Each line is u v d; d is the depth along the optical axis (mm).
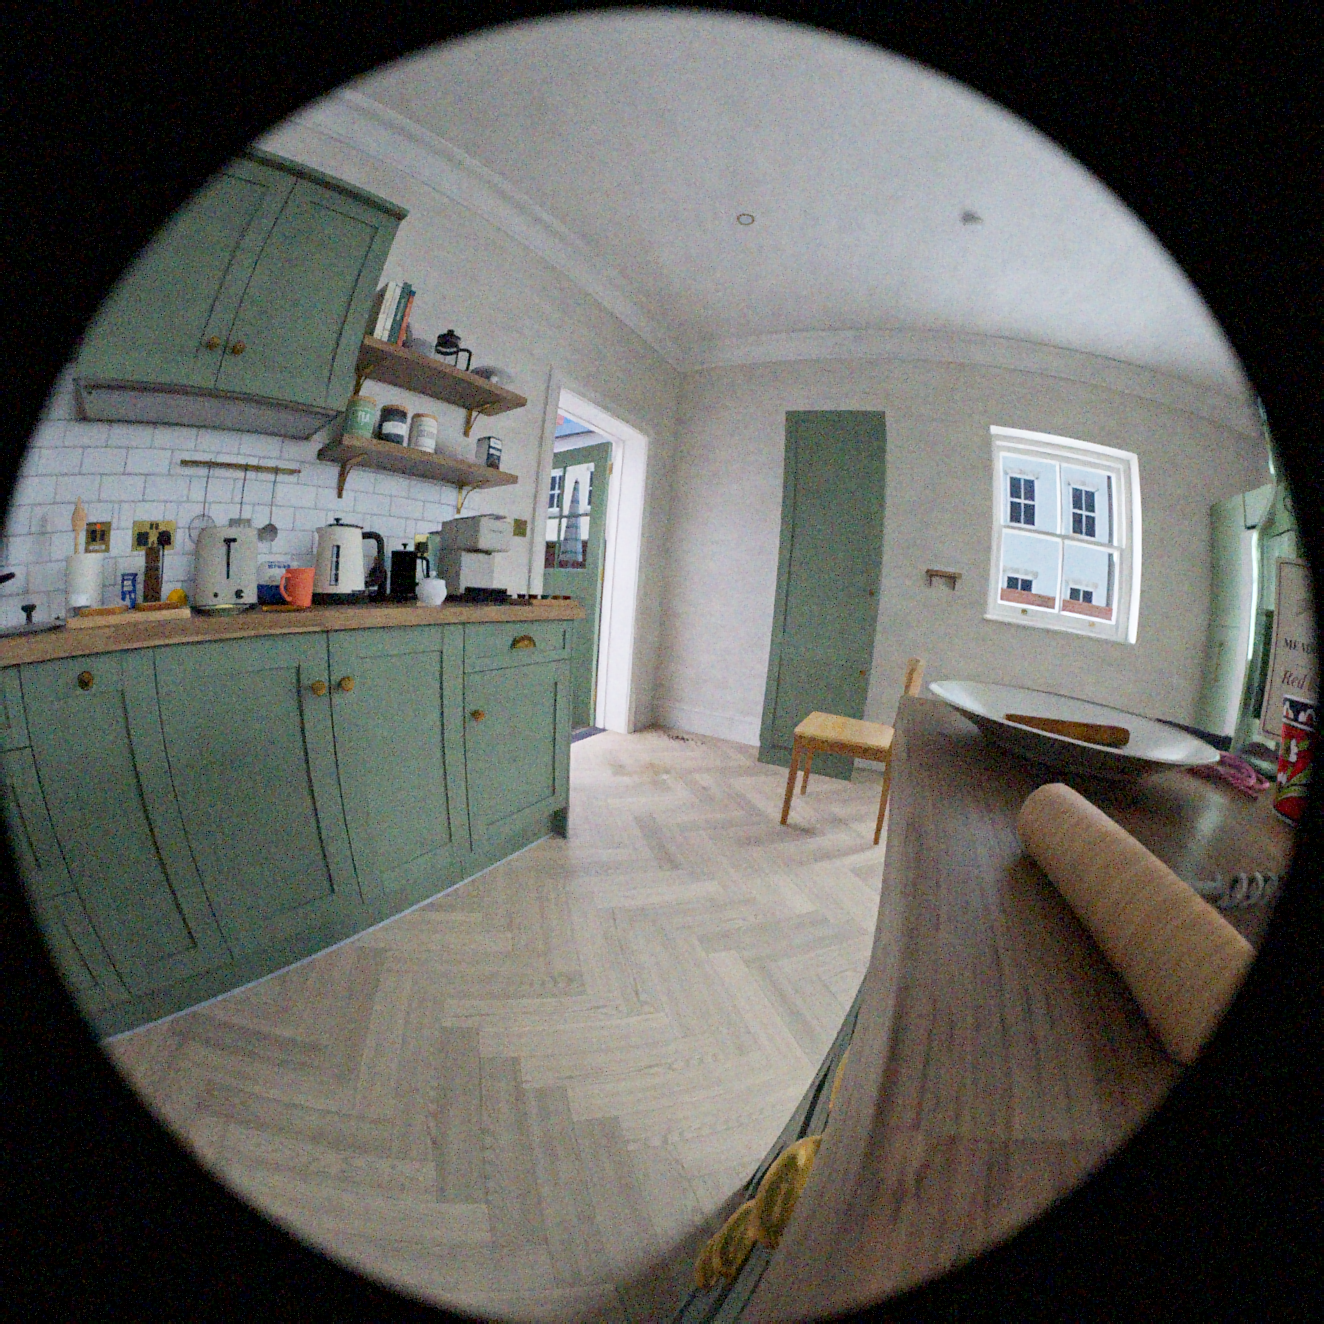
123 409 497
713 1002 982
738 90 696
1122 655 1866
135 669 474
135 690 476
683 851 1741
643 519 2999
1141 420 1515
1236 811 90
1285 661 102
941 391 2234
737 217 1472
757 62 546
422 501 1583
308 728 832
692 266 1931
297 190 512
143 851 479
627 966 1102
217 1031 517
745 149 1014
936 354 2169
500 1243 322
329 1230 230
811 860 1695
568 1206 423
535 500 2124
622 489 3012
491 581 1513
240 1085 425
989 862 97
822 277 1843
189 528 819
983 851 102
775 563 2964
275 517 1090
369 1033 713
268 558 1099
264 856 739
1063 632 2060
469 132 862
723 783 2459
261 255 548
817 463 2389
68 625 345
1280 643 106
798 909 1381
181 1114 272
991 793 143
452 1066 695
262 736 739
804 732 1905
